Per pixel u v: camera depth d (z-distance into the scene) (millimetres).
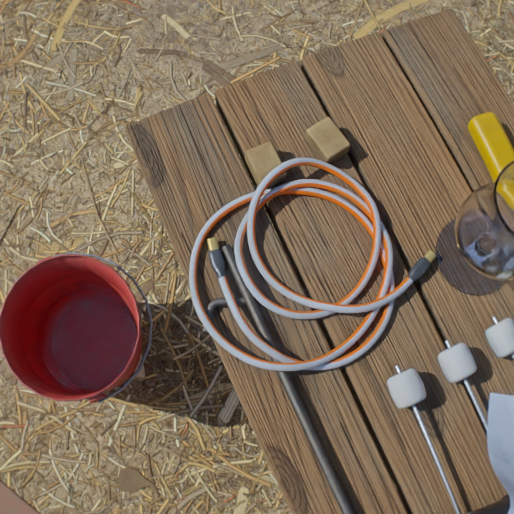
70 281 1151
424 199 682
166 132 698
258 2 1479
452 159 696
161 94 1403
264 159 667
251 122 704
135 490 1163
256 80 719
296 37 1452
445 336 643
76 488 1163
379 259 663
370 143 699
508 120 712
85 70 1419
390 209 678
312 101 713
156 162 688
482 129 681
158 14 1465
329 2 1484
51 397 997
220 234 667
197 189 680
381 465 603
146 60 1428
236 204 668
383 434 612
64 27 1453
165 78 1415
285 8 1475
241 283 642
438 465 586
